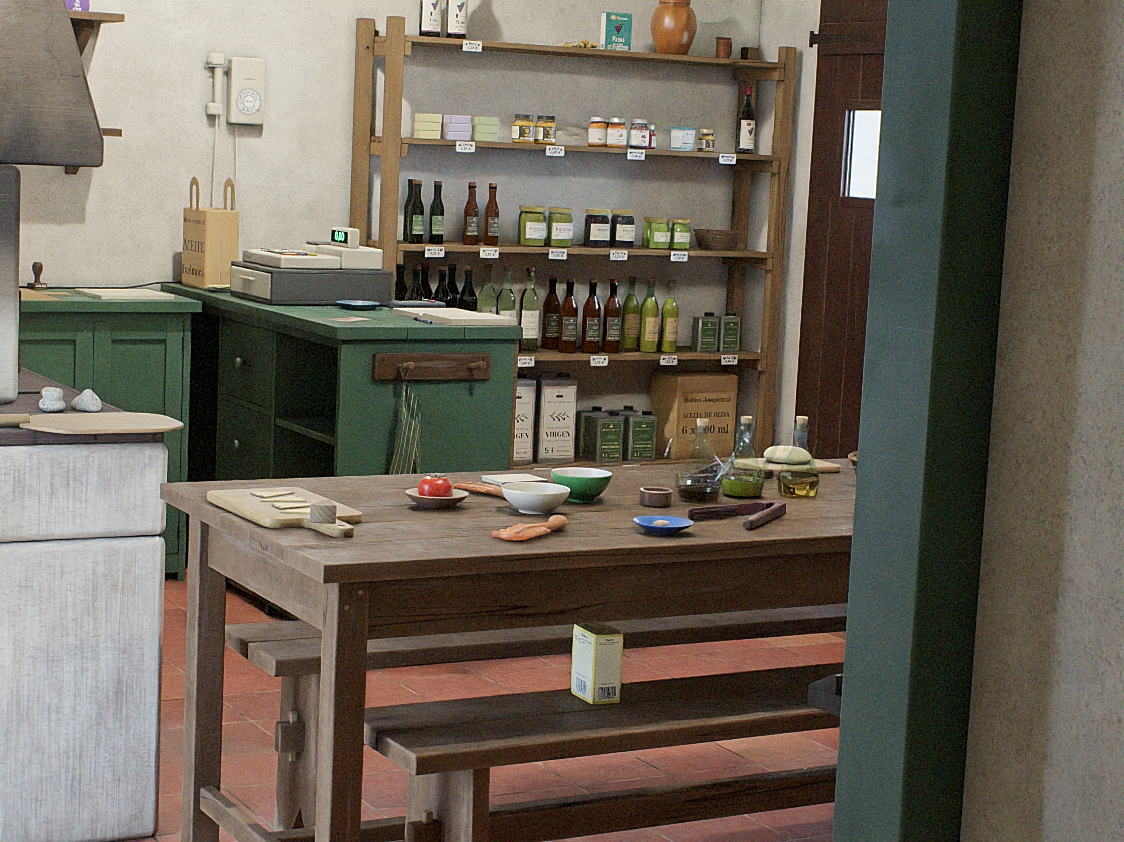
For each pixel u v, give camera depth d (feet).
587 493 13.648
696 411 26.342
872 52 24.683
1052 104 5.201
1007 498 5.375
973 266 5.323
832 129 25.516
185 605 21.477
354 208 24.491
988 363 5.389
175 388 22.272
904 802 5.458
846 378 25.383
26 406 14.780
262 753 16.533
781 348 26.743
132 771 14.297
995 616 5.425
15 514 13.674
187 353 22.283
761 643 21.035
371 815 15.161
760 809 13.282
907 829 5.473
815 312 25.896
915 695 5.424
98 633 14.050
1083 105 5.107
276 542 11.950
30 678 13.871
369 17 24.461
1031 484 5.296
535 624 12.294
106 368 21.888
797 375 26.251
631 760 16.825
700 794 13.040
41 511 13.753
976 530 5.446
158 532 14.174
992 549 5.429
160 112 23.435
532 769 16.456
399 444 19.501
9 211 14.634
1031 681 5.312
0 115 14.758
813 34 25.652
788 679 13.569
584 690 12.806
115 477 13.959
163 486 13.627
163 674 18.754
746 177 26.972
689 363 27.199
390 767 16.330
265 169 24.106
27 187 22.853
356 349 19.568
